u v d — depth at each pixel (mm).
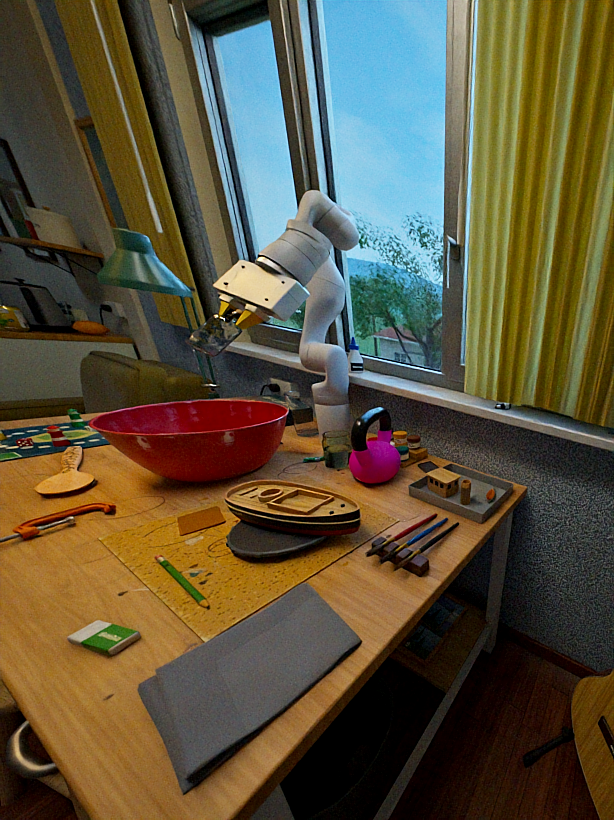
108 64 872
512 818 668
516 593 989
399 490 691
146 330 1417
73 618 329
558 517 824
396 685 879
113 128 957
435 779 707
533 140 520
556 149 518
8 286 1237
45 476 547
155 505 519
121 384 1059
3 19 1118
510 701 885
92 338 1388
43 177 1375
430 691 878
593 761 650
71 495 510
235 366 1230
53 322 1336
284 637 338
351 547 492
